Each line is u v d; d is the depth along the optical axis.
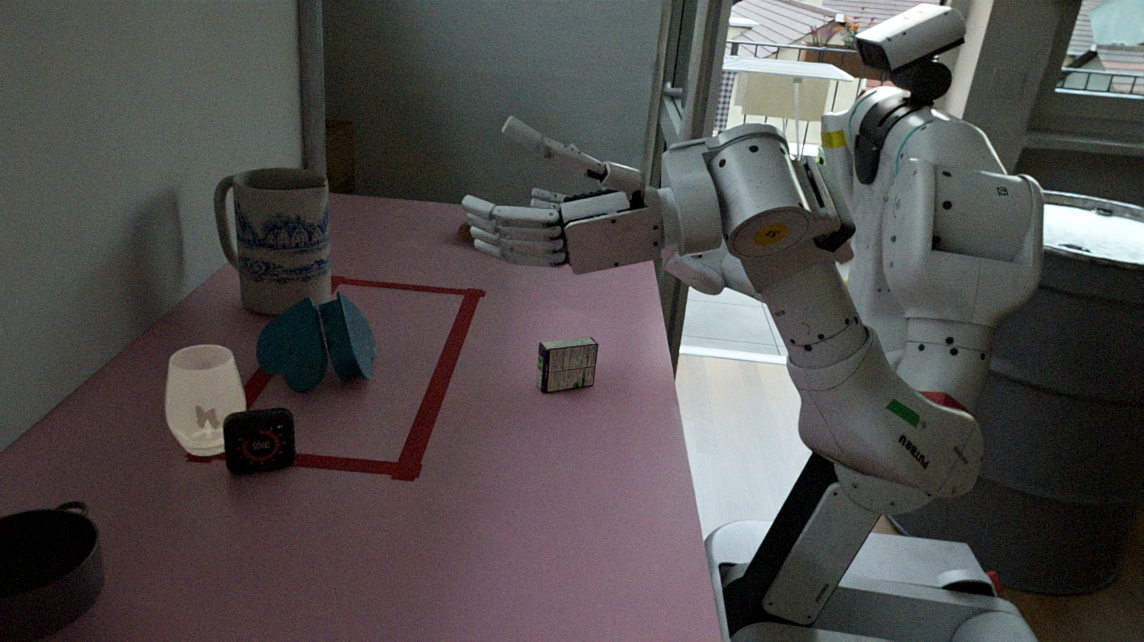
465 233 1.888
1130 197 2.908
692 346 3.331
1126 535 2.156
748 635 1.404
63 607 0.763
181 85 1.407
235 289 1.540
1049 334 1.934
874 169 1.130
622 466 1.110
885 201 1.008
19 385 1.057
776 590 1.394
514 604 0.864
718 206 0.720
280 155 1.899
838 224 0.745
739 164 0.733
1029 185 0.938
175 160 1.408
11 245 1.018
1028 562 2.126
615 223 0.723
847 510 1.325
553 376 1.266
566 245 0.756
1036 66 2.608
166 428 1.109
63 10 1.079
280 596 0.850
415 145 2.869
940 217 0.923
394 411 1.192
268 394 1.208
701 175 0.733
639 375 1.353
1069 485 2.031
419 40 2.736
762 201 0.709
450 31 2.717
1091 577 2.155
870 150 1.144
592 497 1.042
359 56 2.772
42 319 1.090
